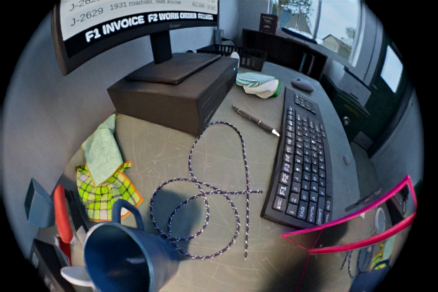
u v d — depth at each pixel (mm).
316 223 140
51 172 171
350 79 546
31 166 97
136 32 144
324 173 191
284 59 1054
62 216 97
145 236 95
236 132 274
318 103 387
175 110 225
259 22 858
